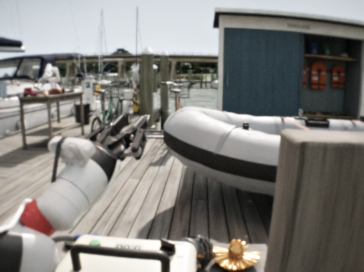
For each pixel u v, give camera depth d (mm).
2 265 294
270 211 2436
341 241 245
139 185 3040
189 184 3089
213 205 2574
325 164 229
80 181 429
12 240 312
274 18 4467
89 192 436
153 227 2173
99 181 453
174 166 3708
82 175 434
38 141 5057
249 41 4598
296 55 4589
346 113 5299
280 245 259
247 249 814
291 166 241
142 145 514
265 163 1802
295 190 237
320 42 5169
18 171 3365
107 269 488
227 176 1928
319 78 5242
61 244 812
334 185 233
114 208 2480
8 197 2576
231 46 4639
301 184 235
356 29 4379
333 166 229
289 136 254
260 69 4690
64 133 5816
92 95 9394
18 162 3734
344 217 239
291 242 248
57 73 4685
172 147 2192
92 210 2421
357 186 232
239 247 727
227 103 4856
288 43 4555
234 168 1873
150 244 577
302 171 232
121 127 587
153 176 3326
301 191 236
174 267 502
